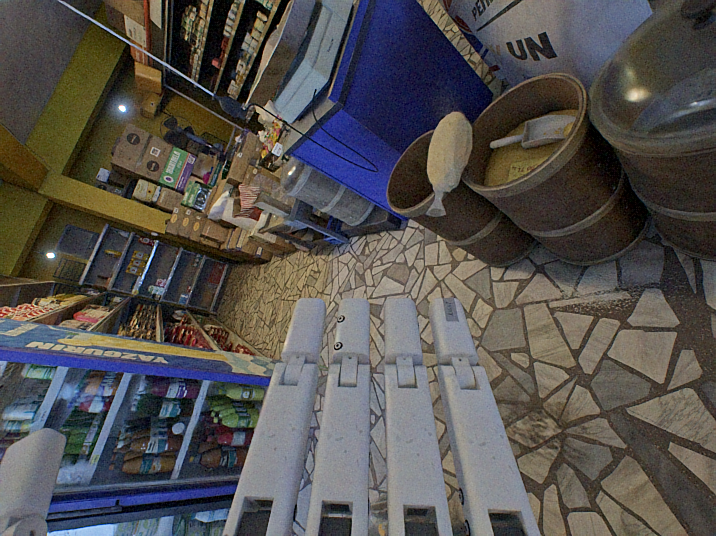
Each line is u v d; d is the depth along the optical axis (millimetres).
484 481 72
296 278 2871
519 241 1048
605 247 836
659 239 826
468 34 1293
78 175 4596
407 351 104
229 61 4582
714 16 385
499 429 82
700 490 640
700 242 674
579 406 848
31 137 3726
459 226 938
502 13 832
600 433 795
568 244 837
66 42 3735
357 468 76
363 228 1976
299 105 1170
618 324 837
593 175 637
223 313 4959
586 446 809
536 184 618
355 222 1949
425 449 79
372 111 1052
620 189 698
